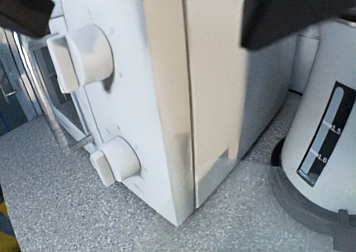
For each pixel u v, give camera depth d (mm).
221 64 154
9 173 306
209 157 195
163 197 184
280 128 353
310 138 183
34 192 270
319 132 170
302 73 438
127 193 266
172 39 108
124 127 165
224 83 168
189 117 148
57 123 204
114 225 226
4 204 959
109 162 168
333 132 155
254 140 302
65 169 311
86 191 272
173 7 100
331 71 149
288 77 357
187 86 134
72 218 234
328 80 154
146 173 182
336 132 152
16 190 273
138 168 180
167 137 136
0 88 413
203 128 166
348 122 141
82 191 272
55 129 203
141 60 107
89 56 112
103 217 236
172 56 113
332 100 151
